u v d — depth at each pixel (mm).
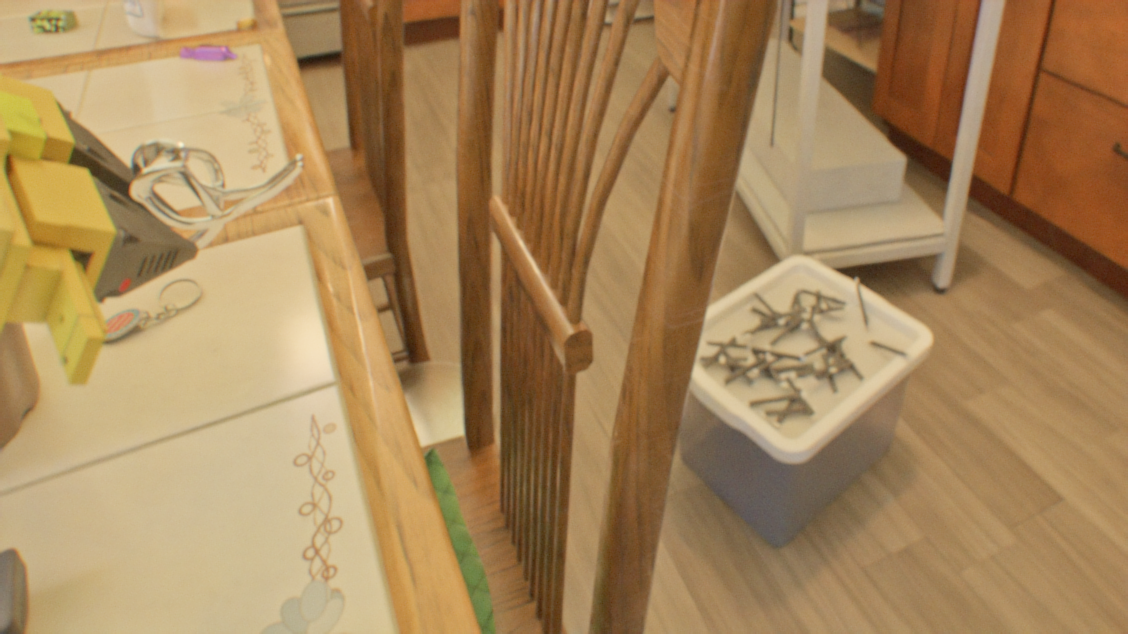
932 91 2330
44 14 1068
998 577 1337
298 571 391
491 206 709
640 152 2654
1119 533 1406
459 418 1160
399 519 416
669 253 401
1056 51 1926
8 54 999
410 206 2375
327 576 389
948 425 1625
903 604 1298
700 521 1439
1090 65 1849
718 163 379
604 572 511
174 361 520
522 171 648
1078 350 1811
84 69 956
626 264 2115
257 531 411
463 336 860
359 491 432
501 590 761
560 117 567
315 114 2932
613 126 2823
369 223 1319
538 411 667
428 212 2345
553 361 607
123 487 435
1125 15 1752
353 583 386
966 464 1540
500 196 714
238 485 435
